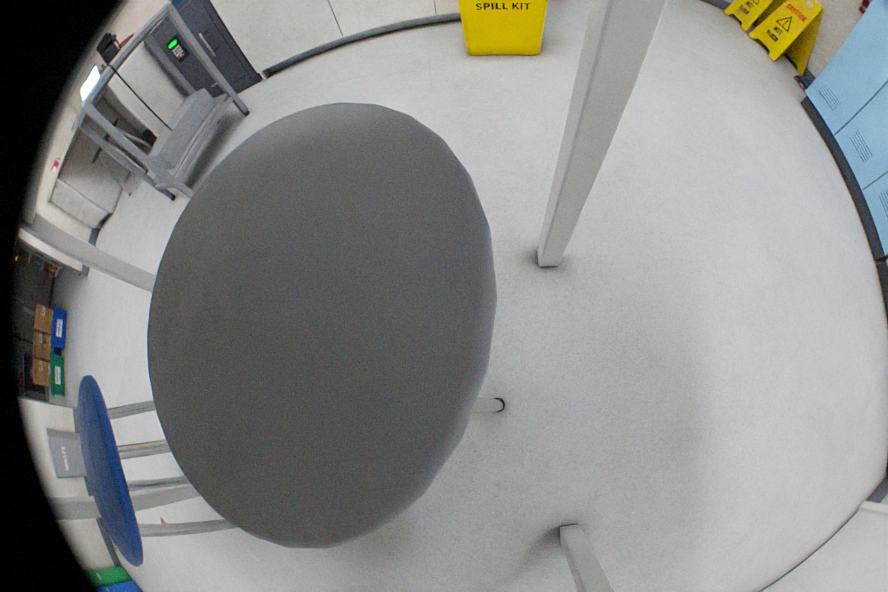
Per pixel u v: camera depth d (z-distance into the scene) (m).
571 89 0.725
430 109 0.705
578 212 0.396
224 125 0.756
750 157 0.695
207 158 0.717
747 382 0.553
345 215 0.140
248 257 0.134
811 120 0.800
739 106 0.755
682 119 0.714
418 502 0.507
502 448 0.533
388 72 0.754
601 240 0.620
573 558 0.372
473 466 0.525
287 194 0.144
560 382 0.559
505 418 0.545
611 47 0.154
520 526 0.498
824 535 0.425
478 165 0.659
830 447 0.500
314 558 0.461
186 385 0.119
